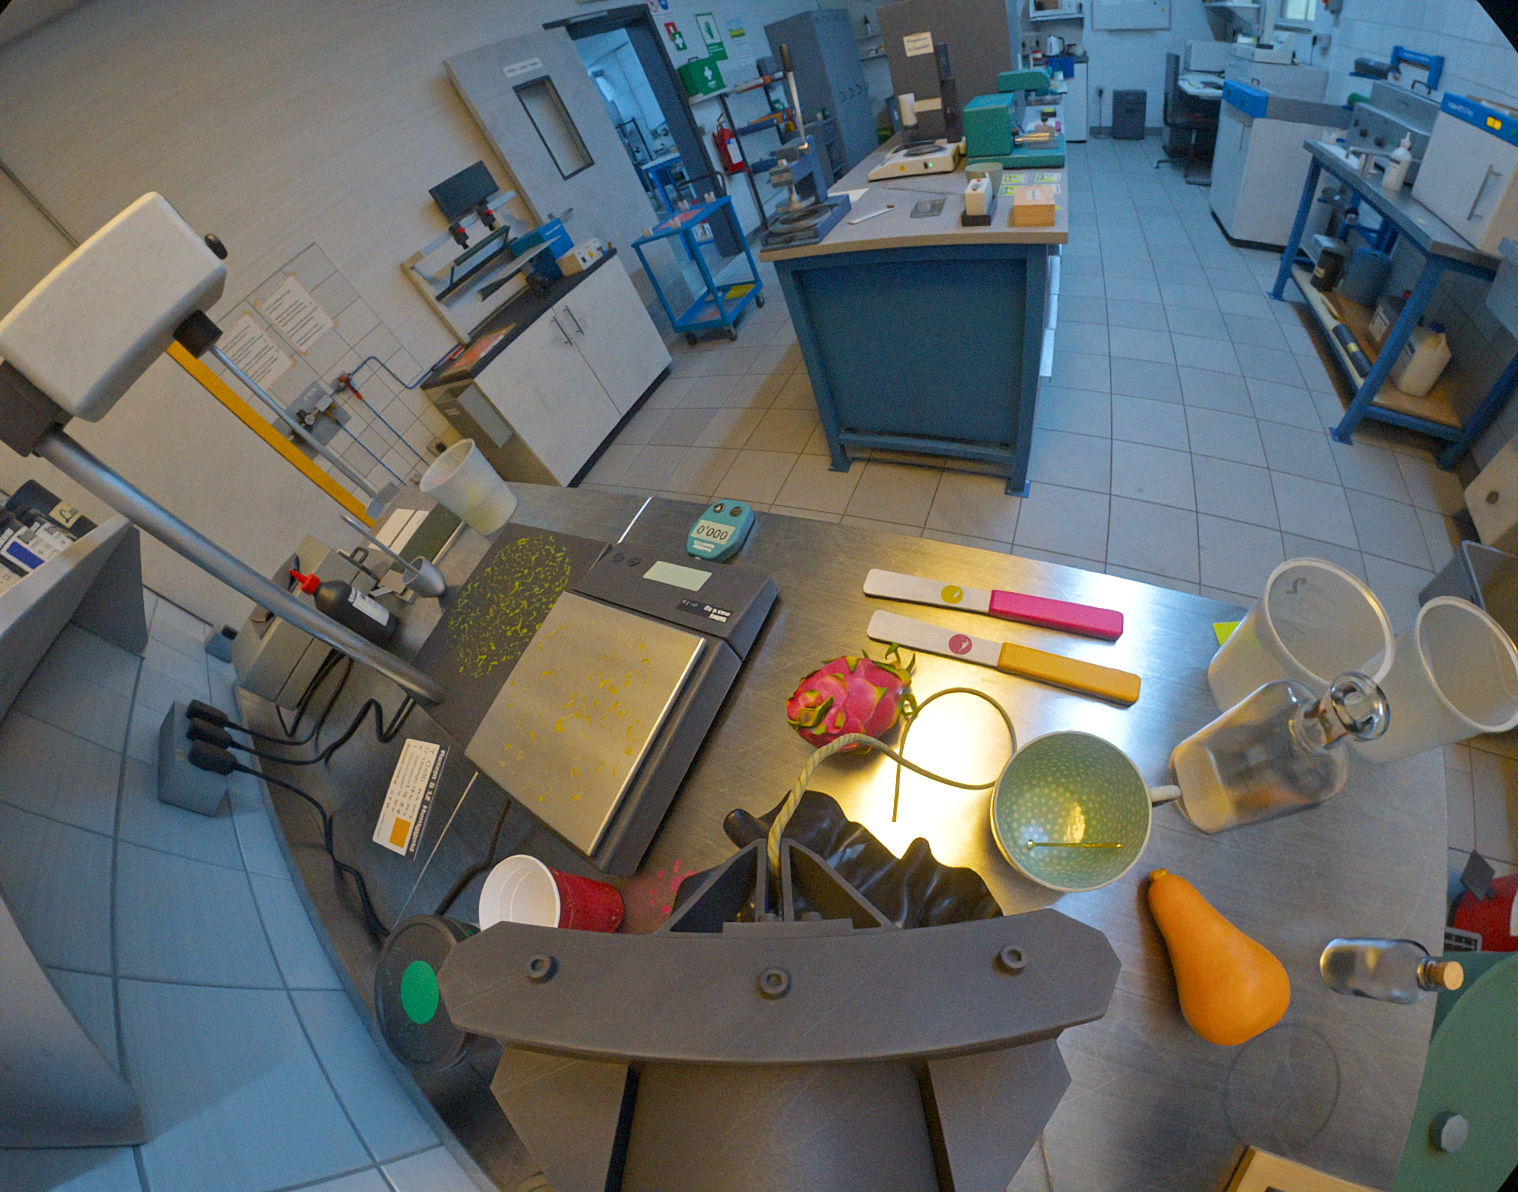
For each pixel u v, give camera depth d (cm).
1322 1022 15.3
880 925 10.1
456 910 42.2
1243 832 24.1
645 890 37.9
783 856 12.4
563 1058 7.2
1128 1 219.9
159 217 18.5
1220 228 195.6
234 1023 21.4
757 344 262.7
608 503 69.0
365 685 69.2
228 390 92.6
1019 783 31.5
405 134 147.5
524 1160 24.7
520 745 41.7
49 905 15.5
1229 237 187.8
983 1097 6.0
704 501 200.7
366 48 114.4
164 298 21.3
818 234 105.9
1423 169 49.9
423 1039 24.8
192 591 95.8
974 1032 5.1
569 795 37.2
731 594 46.0
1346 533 96.5
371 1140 20.2
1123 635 35.0
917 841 30.7
